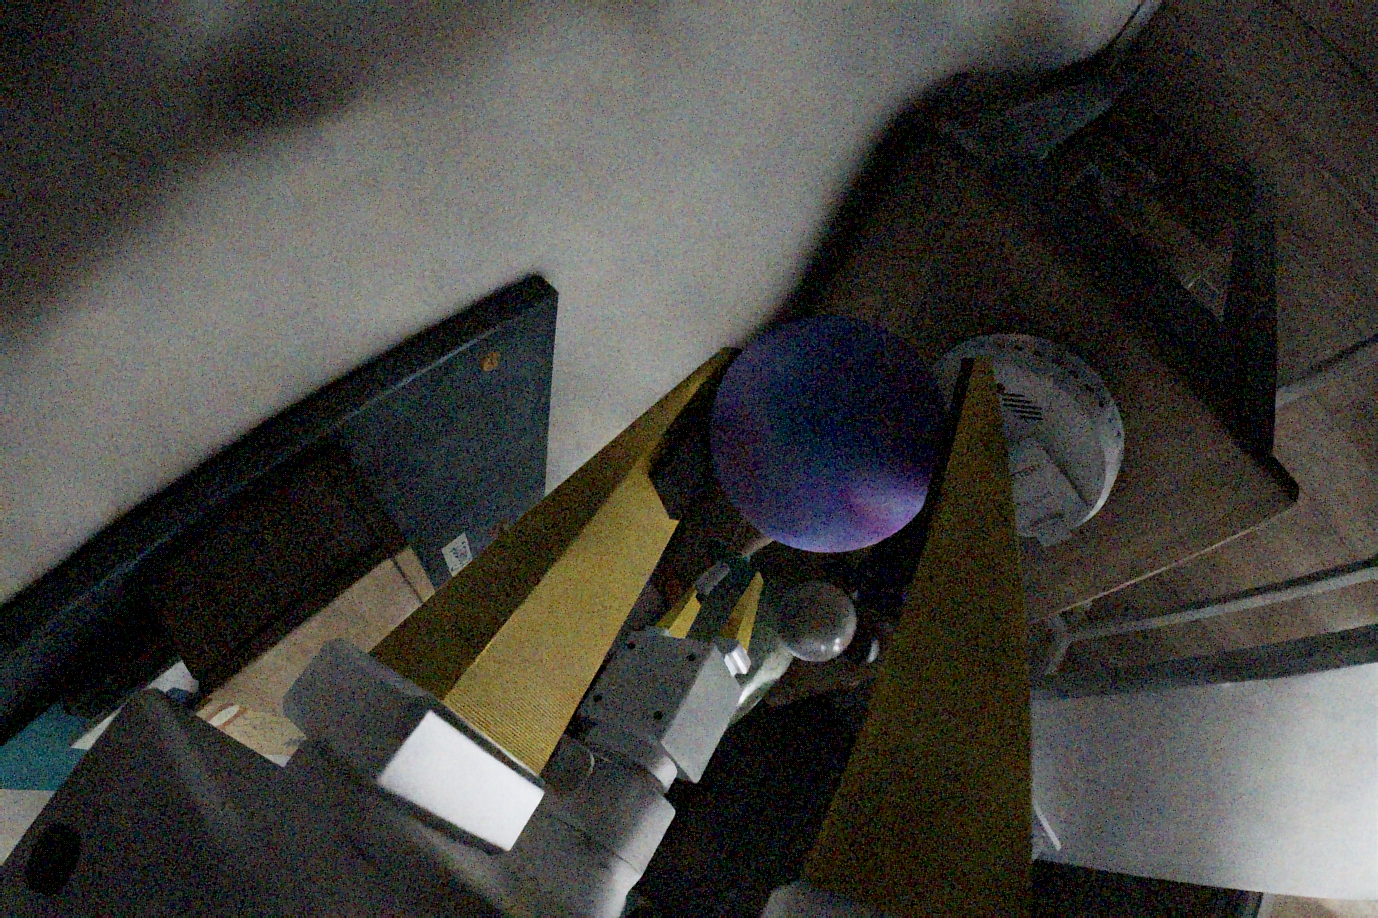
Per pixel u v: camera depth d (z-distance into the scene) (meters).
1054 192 0.366
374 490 0.191
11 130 0.056
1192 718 0.442
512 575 0.072
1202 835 0.496
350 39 0.090
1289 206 0.636
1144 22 0.616
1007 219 0.295
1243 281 0.430
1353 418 0.698
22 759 0.117
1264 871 0.447
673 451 0.088
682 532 0.813
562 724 0.076
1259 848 0.441
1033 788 0.683
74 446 0.100
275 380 0.138
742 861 2.669
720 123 0.200
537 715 0.072
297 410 0.152
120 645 0.131
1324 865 0.383
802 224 0.339
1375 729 0.303
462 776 0.061
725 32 0.162
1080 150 0.605
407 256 0.144
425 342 0.170
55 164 0.065
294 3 0.077
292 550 0.141
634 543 0.086
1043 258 0.290
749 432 0.078
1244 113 0.616
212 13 0.068
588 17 0.125
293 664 0.143
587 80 0.141
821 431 0.072
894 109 0.302
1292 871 0.418
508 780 0.067
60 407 0.092
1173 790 0.500
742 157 0.230
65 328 0.083
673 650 0.409
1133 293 0.328
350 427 0.158
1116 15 0.524
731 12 0.156
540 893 0.058
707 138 0.202
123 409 0.105
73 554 0.116
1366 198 0.547
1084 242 0.341
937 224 0.324
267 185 0.099
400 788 0.054
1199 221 0.590
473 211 0.150
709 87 0.179
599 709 0.388
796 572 0.664
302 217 0.111
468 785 0.062
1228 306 0.427
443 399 0.185
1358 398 0.680
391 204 0.127
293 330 0.132
